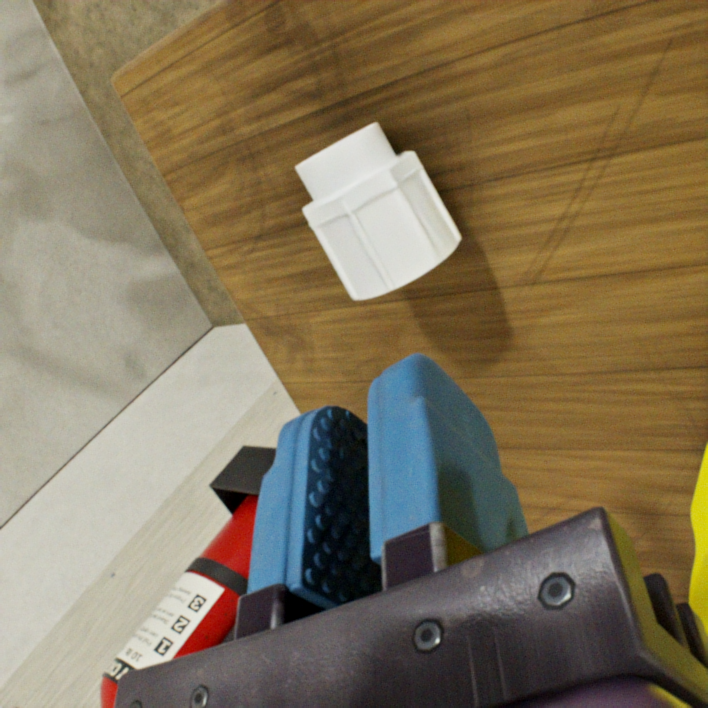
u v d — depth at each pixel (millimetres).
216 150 259
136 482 1316
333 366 310
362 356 296
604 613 64
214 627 617
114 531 1175
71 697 750
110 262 1717
